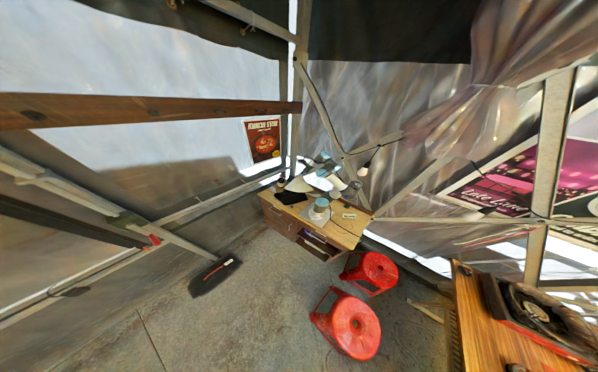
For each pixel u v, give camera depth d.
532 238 0.644
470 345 0.604
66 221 0.468
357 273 1.104
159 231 0.709
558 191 0.550
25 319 0.568
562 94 0.396
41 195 0.402
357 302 0.878
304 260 1.431
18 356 0.638
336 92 1.933
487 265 1.599
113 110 0.376
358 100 1.847
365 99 1.796
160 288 1.071
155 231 0.693
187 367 0.835
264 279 1.254
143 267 0.846
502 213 0.692
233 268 1.235
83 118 0.350
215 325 0.989
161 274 0.993
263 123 0.719
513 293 0.715
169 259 0.970
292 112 0.881
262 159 0.878
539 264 0.695
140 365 0.824
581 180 0.503
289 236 1.433
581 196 0.527
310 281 1.279
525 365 0.572
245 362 0.872
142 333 0.925
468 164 0.858
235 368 0.850
